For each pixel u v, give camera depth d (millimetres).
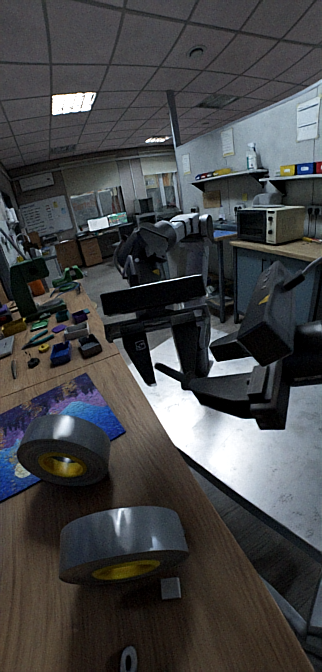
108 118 3312
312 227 1790
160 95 2756
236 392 195
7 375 674
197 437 515
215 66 2155
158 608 208
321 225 1707
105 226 6060
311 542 296
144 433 434
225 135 2177
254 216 1971
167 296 272
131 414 479
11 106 2207
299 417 505
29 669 188
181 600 212
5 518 315
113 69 1974
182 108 3350
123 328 317
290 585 697
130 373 595
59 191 5449
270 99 3145
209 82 2507
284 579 715
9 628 209
